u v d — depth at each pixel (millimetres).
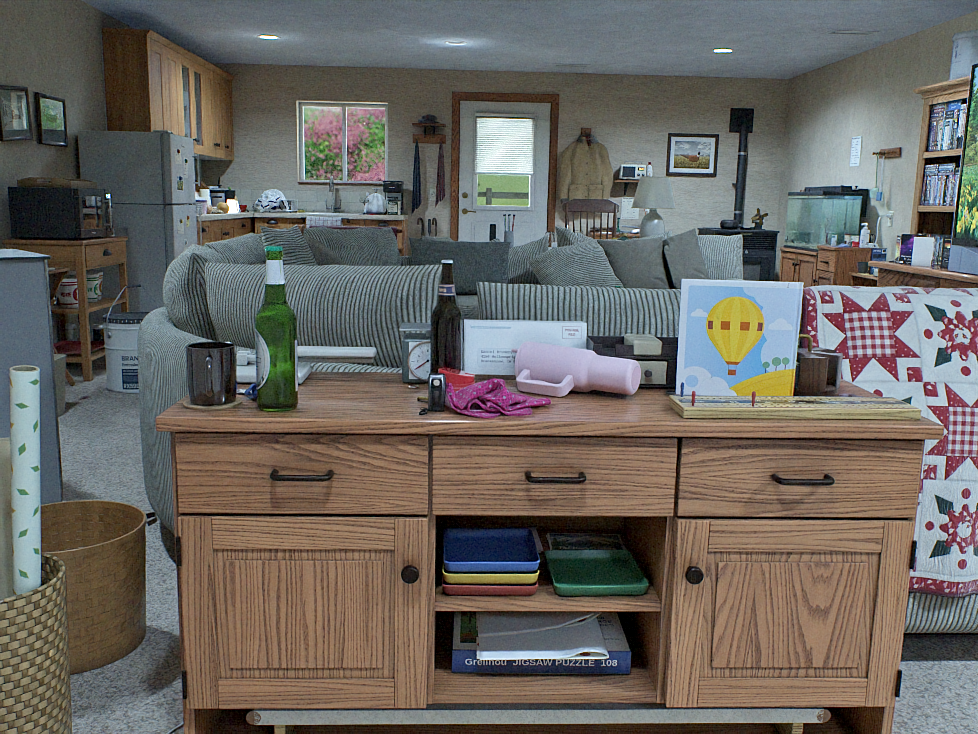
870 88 7296
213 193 8322
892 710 1641
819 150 8303
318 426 1462
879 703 1609
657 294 2027
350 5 6077
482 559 1642
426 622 1545
